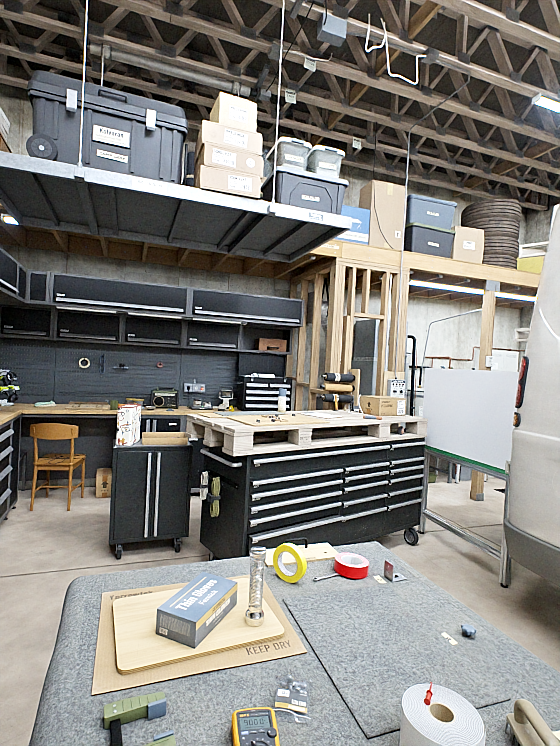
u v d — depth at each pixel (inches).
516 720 32.73
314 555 61.91
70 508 160.06
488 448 124.28
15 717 67.99
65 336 172.44
